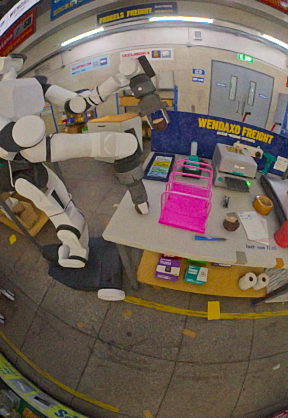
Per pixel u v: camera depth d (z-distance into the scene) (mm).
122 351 718
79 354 663
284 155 690
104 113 3573
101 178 2255
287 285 559
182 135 870
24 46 1594
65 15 1073
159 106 463
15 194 1777
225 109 2707
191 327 832
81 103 470
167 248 469
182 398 397
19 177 471
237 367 508
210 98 2642
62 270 1017
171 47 1981
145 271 1000
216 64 2009
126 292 1063
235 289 836
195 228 500
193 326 835
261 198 584
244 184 598
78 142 323
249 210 573
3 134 194
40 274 1128
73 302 976
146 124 3563
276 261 383
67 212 706
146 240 494
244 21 834
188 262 1033
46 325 790
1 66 157
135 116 2238
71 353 657
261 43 1119
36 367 472
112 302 1000
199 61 2080
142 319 904
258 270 905
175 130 860
